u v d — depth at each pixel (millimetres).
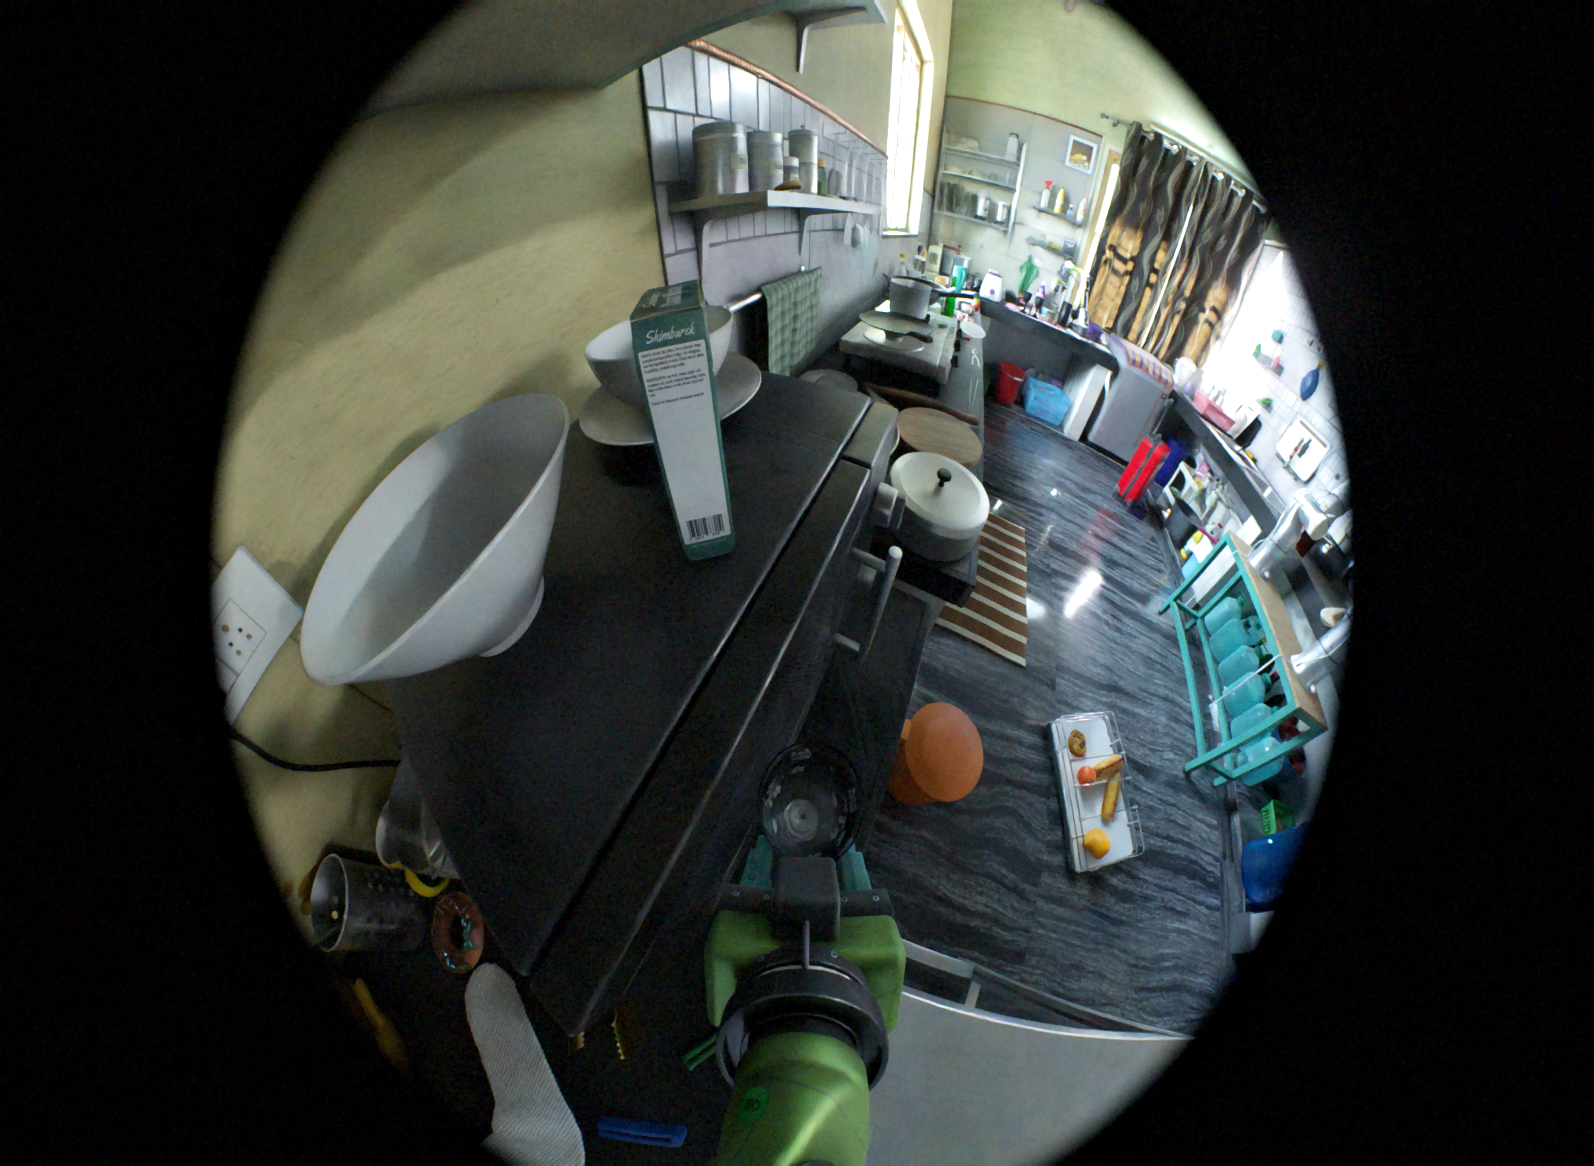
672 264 445
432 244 167
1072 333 1993
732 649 171
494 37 76
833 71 536
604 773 130
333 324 114
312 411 119
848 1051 65
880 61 687
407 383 198
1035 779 991
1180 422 2029
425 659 90
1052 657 1282
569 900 98
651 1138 121
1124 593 1466
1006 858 850
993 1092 140
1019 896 767
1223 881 504
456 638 100
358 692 200
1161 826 752
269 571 103
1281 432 830
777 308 653
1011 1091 135
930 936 746
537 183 228
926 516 516
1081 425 2313
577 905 98
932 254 2296
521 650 165
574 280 327
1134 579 1523
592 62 161
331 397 133
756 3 126
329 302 104
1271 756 482
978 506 532
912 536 550
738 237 547
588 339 381
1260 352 947
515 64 116
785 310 677
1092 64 847
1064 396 2489
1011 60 1183
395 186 112
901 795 949
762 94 411
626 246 369
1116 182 1296
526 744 134
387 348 168
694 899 171
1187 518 1526
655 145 317
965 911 775
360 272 119
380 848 185
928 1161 107
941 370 881
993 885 807
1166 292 1501
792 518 224
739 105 388
